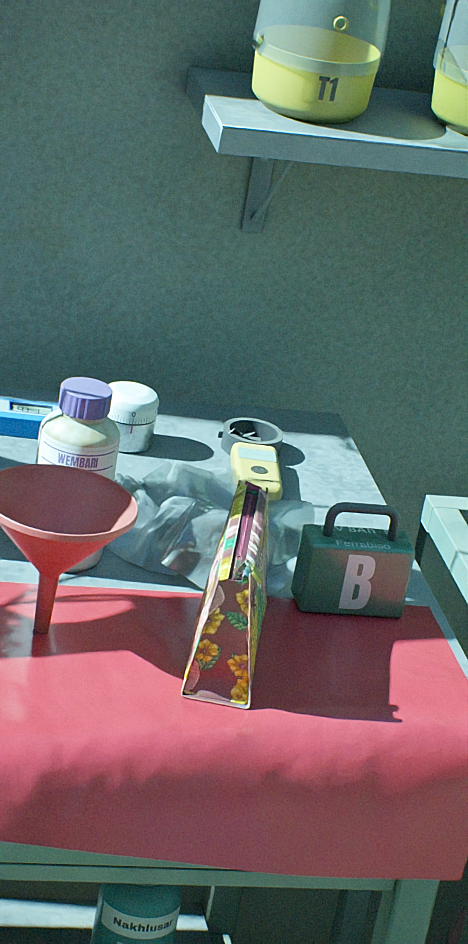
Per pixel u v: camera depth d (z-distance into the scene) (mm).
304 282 2777
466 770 2162
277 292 2777
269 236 2744
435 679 2238
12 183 2660
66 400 2254
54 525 2193
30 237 2692
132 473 2534
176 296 2756
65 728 2045
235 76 2633
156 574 2338
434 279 2806
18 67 2603
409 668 2250
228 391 2821
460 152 2525
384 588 2314
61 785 2020
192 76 2619
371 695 2186
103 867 2191
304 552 2304
